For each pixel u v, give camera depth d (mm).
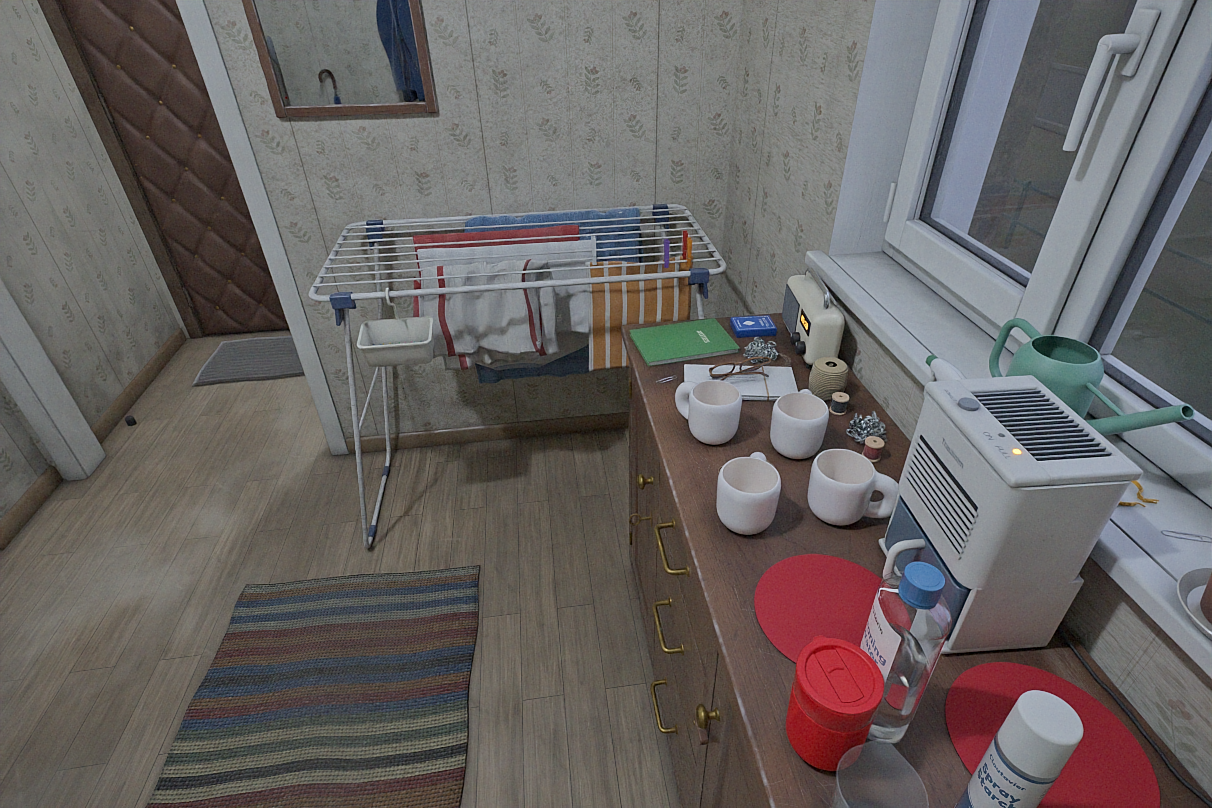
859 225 1458
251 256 3135
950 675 812
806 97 1530
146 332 3016
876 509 1004
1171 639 742
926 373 1084
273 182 1985
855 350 1399
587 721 1665
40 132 2496
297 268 2138
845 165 1377
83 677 1794
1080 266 963
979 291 1147
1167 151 833
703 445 1186
